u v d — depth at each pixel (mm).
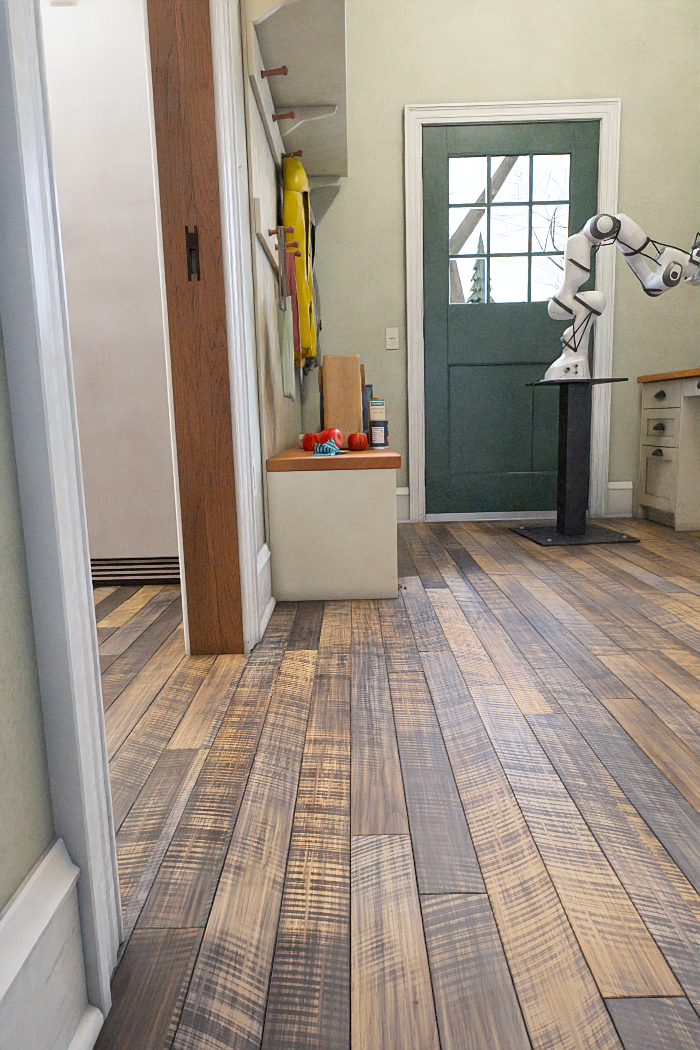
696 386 2970
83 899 624
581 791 1013
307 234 2728
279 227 2119
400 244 3458
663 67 3320
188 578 1628
